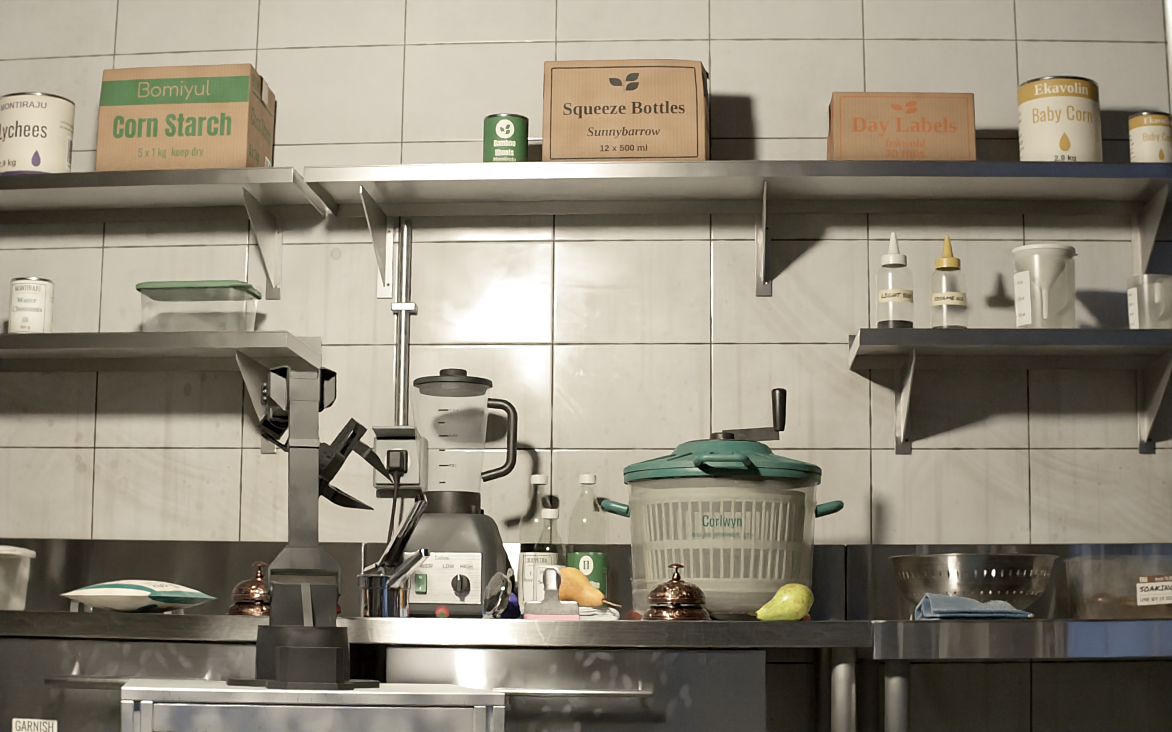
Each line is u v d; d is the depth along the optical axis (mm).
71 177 3506
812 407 3653
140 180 3495
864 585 3581
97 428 3755
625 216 3725
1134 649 2868
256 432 3729
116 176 3499
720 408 3666
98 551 3700
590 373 3693
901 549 3584
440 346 3722
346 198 3716
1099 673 3551
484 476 3496
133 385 3760
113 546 3699
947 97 3449
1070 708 3547
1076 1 3709
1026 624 2886
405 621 2958
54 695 2998
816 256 3687
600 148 3473
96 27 3858
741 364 3673
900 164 3390
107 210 3800
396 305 3708
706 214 3713
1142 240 3601
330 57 3810
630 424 3675
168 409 3748
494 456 3688
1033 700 3555
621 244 3719
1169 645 2864
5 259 3812
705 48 3753
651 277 3706
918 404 3638
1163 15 3693
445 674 2956
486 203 3742
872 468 3630
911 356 3431
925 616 3066
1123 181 3491
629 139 3470
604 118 3478
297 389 2701
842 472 3634
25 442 3763
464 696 2425
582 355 3698
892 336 3355
